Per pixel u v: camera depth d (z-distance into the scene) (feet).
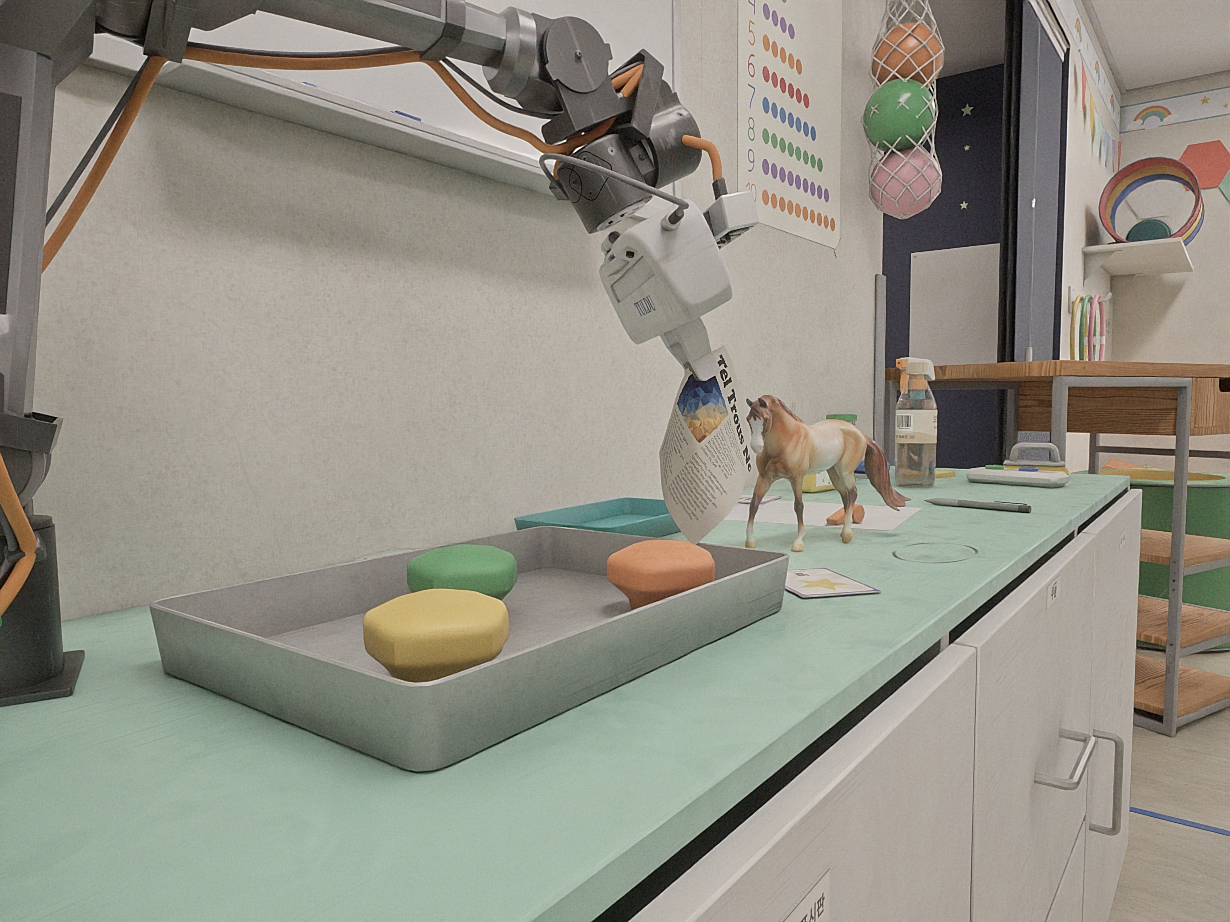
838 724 2.087
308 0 1.623
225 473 2.222
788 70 4.767
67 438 1.919
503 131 1.981
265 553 2.322
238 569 2.261
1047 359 11.749
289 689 1.257
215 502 2.203
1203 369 7.071
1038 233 10.965
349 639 1.688
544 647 1.247
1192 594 9.440
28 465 1.361
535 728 1.256
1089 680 3.420
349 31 1.754
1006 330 10.101
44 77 1.395
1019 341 10.249
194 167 2.125
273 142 2.293
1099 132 13.581
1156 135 15.947
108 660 1.609
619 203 1.968
